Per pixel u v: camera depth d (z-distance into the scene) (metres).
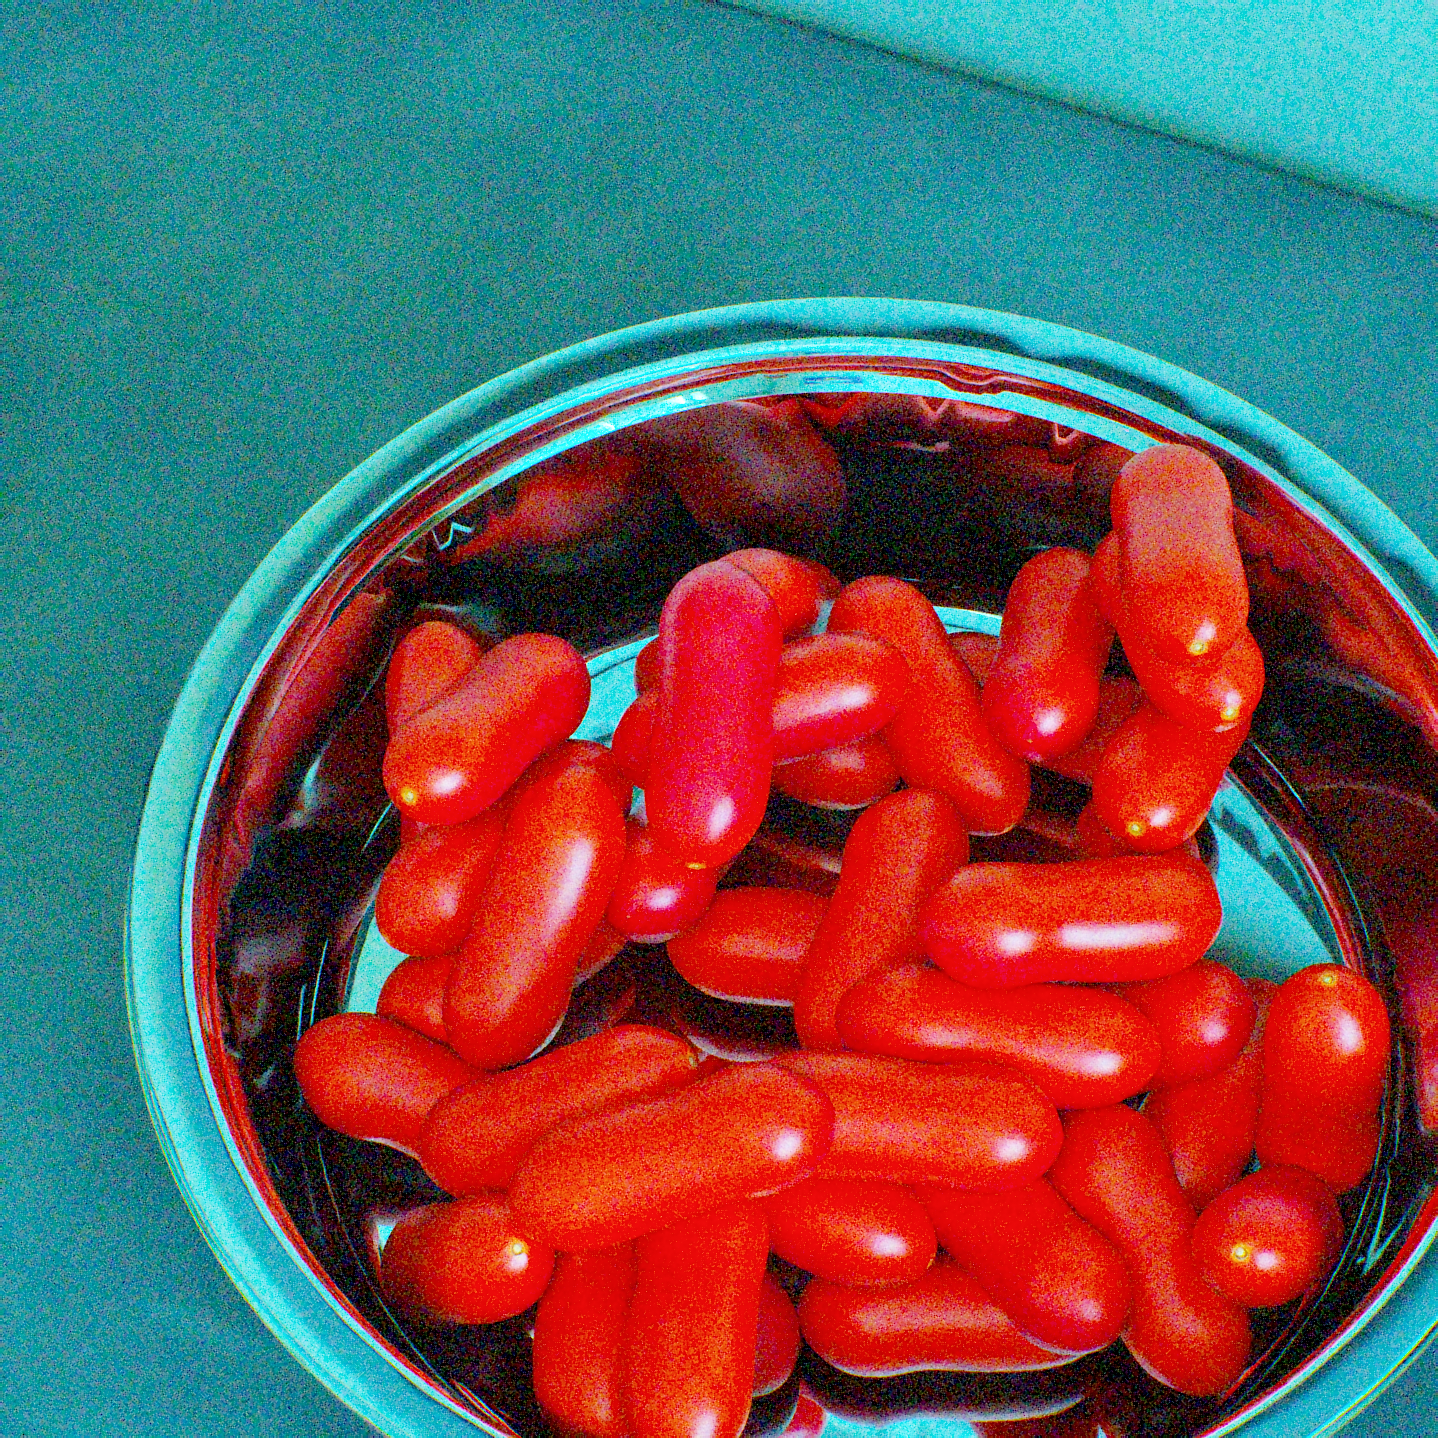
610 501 0.582
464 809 0.529
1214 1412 0.530
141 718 0.616
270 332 0.658
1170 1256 0.513
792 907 0.555
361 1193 0.552
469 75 0.690
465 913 0.543
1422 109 0.664
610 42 0.694
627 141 0.680
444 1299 0.506
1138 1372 0.535
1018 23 0.689
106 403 0.651
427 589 0.569
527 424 0.562
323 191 0.676
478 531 0.569
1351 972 0.514
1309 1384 0.477
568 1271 0.509
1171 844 0.539
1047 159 0.677
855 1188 0.513
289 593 0.545
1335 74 0.666
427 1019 0.547
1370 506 0.549
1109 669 0.598
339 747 0.566
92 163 0.680
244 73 0.691
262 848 0.547
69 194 0.677
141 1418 0.550
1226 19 0.665
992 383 0.569
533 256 0.666
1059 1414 0.531
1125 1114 0.523
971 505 0.590
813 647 0.552
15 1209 0.569
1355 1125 0.523
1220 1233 0.493
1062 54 0.692
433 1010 0.547
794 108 0.684
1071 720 0.547
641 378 0.566
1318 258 0.664
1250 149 0.693
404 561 0.560
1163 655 0.523
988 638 0.581
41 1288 0.562
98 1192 0.570
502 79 0.689
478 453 0.560
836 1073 0.505
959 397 0.572
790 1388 0.534
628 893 0.542
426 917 0.541
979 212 0.670
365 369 0.654
